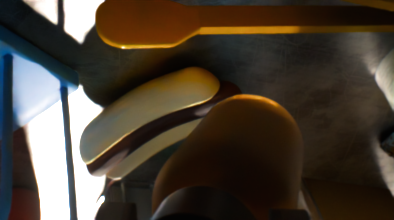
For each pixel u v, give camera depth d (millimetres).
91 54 430
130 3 388
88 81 452
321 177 639
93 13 400
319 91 516
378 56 492
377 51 486
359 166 635
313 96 520
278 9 408
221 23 388
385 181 674
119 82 460
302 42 461
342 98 530
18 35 403
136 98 440
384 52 489
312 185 629
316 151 594
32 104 433
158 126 446
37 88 420
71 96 462
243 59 464
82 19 402
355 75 507
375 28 413
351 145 597
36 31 403
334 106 538
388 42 480
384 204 665
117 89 466
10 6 383
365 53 486
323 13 413
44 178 545
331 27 404
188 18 386
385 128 583
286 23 398
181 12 389
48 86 421
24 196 538
